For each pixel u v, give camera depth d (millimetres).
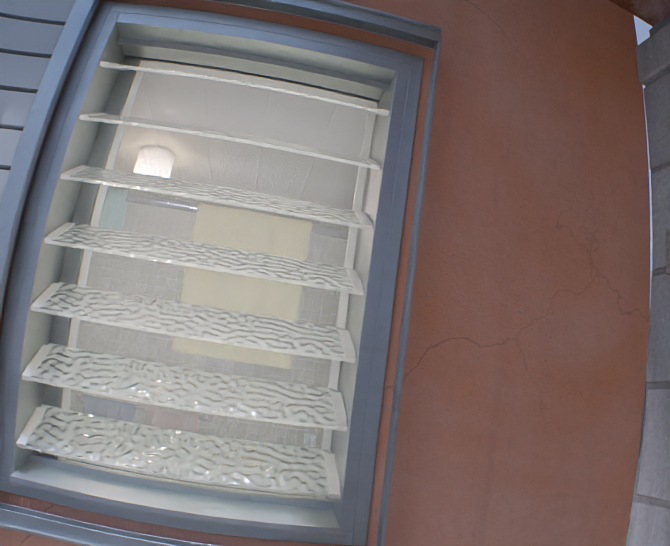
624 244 891
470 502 746
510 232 816
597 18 954
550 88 881
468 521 742
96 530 538
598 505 818
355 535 682
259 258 748
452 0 840
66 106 610
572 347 830
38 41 572
